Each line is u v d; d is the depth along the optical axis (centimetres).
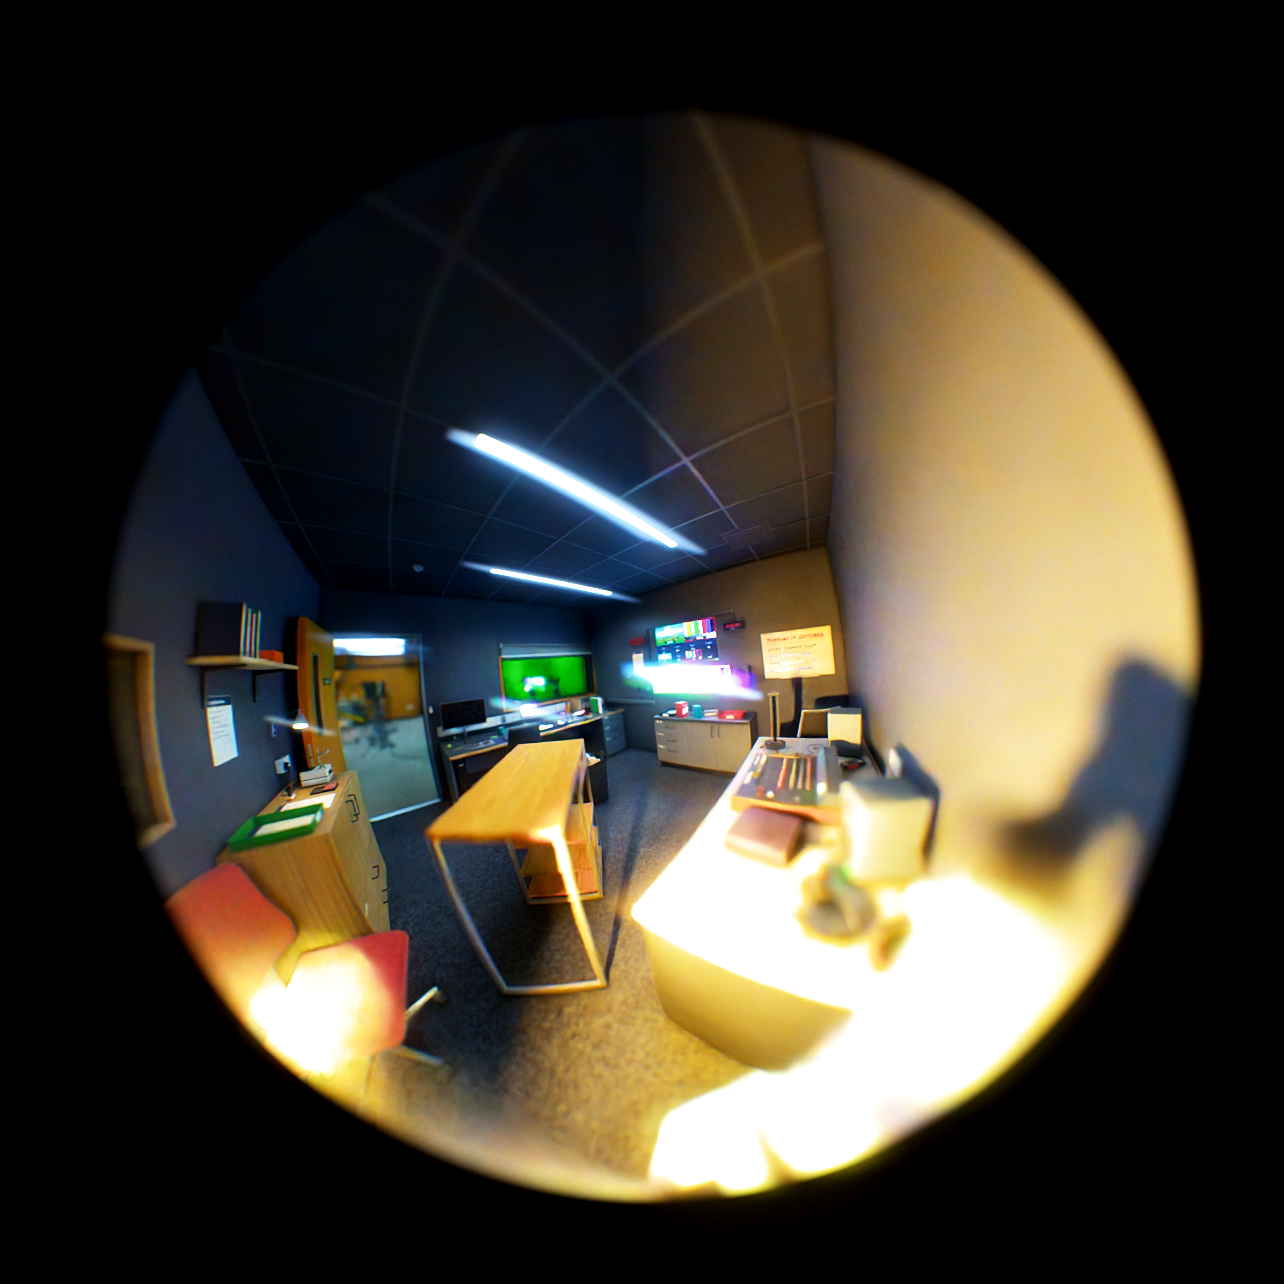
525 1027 39.7
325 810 59.1
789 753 143.0
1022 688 19.4
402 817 172.6
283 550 74.6
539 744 156.7
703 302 39.0
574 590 322.0
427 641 235.2
